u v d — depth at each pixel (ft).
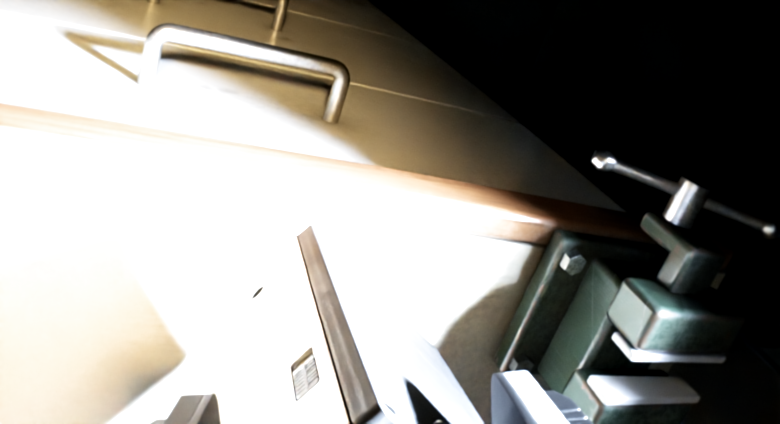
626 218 1.145
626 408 0.930
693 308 0.884
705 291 0.927
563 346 1.047
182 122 1.091
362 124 1.384
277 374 0.464
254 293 0.648
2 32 1.216
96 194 0.783
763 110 4.994
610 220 1.106
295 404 0.410
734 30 4.531
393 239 0.945
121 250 0.828
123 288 0.855
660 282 0.925
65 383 0.898
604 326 0.972
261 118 1.226
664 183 0.936
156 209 0.817
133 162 0.779
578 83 4.357
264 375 0.479
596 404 0.923
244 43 1.207
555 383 1.051
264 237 0.882
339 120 1.360
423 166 1.271
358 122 1.388
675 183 0.938
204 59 1.454
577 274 1.033
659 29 4.339
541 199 1.086
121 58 1.289
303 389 0.420
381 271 0.966
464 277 1.018
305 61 1.254
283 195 0.861
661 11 4.275
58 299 0.833
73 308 0.846
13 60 1.103
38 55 1.163
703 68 4.610
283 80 1.494
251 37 1.771
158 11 1.729
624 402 0.918
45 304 0.831
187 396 0.425
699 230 1.233
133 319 0.882
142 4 1.749
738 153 5.131
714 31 4.483
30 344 0.852
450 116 1.672
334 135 1.268
